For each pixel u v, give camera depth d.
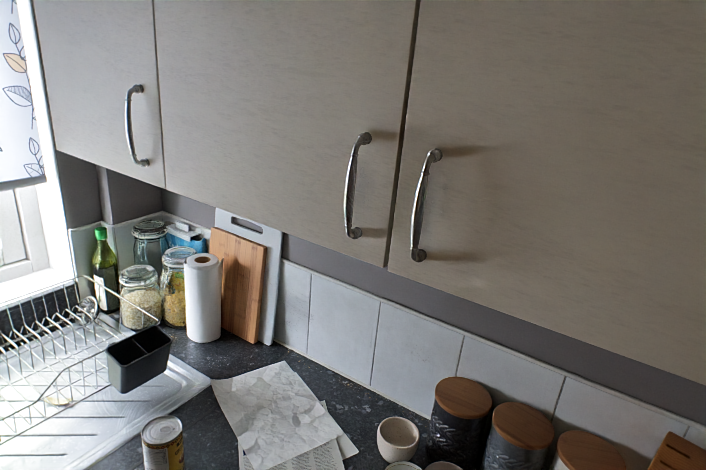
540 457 0.915
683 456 0.779
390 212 0.688
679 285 0.514
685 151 0.478
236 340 1.378
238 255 1.333
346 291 1.193
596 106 0.509
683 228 0.497
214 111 0.822
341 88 0.672
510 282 0.618
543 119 0.541
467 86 0.576
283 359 1.318
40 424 1.060
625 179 0.513
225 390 1.187
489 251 0.621
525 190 0.574
